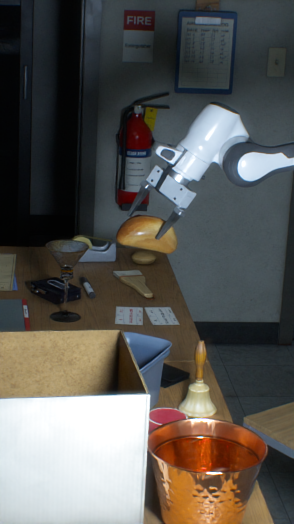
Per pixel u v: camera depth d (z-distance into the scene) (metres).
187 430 2.160
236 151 2.605
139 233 2.717
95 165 4.731
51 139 6.334
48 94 6.257
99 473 2.023
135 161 4.614
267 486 3.868
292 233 4.913
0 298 3.158
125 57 4.622
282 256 4.955
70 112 6.300
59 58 6.203
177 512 2.033
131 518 2.062
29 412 1.963
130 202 4.666
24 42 5.427
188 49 4.595
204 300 4.980
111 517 2.055
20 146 5.577
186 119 4.726
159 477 2.033
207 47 4.601
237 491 2.009
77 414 1.980
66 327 2.979
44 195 6.427
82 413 1.981
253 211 4.879
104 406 1.984
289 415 2.975
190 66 4.617
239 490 2.010
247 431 2.131
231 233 4.899
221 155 2.675
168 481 2.013
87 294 3.223
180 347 2.889
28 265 3.437
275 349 5.020
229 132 2.675
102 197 4.791
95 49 4.586
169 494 2.026
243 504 2.045
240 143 2.618
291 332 5.054
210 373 2.745
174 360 2.809
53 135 6.329
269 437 2.892
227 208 4.862
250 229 4.902
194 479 1.980
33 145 6.334
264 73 4.702
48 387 2.283
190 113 4.720
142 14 4.576
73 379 2.287
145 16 4.580
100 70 4.628
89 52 4.587
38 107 6.273
